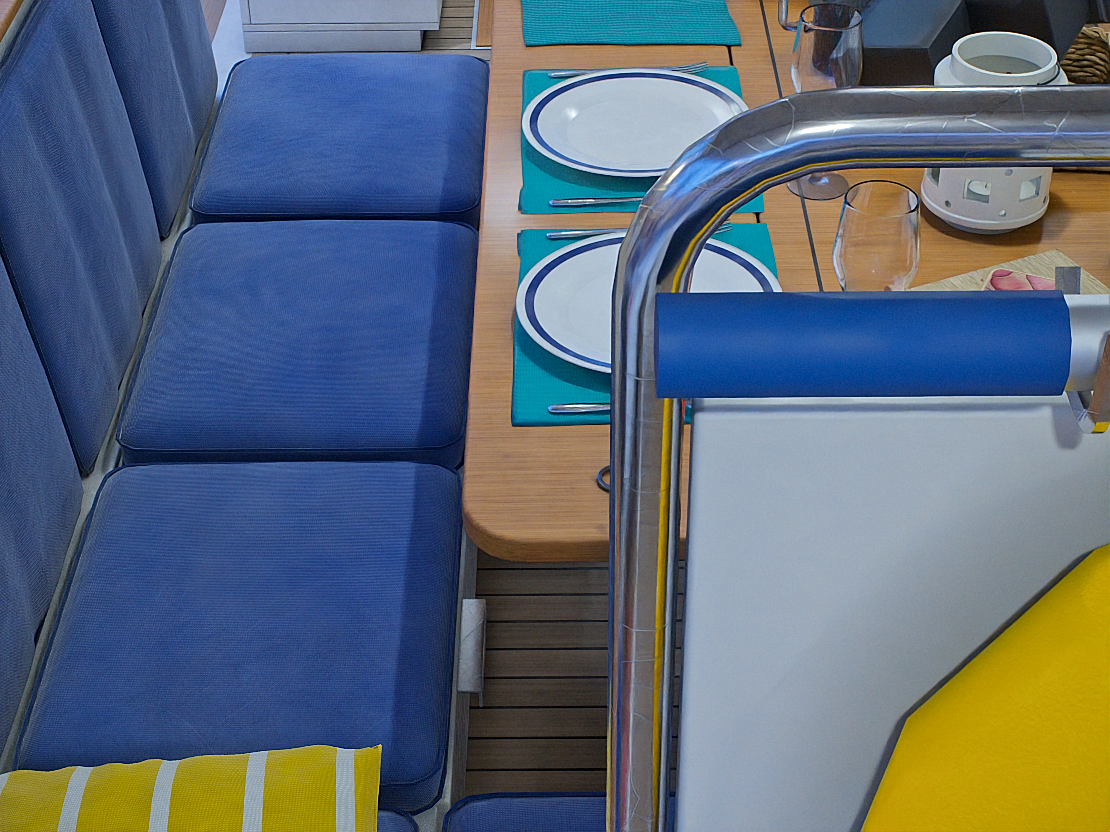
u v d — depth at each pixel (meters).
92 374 2.210
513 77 2.311
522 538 1.604
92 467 2.235
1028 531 0.655
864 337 0.551
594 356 1.791
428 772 1.776
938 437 0.631
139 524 2.042
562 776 2.372
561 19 2.439
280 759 1.638
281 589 1.945
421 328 2.340
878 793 0.668
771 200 2.056
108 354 2.276
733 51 2.358
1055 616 0.603
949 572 0.666
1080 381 0.558
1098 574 0.596
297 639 1.884
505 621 2.606
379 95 2.846
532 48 2.376
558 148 2.126
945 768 0.623
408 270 2.449
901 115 0.560
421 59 2.966
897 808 0.641
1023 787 0.606
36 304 2.080
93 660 1.868
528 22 2.429
